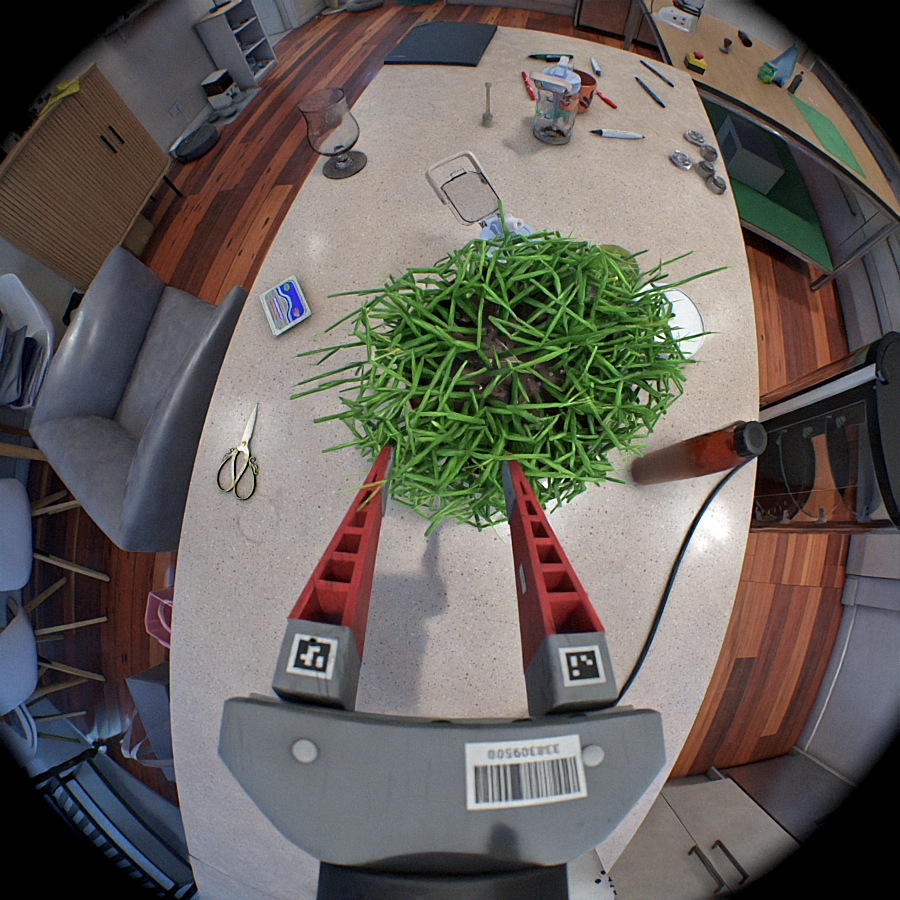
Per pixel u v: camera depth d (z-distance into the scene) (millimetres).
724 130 1252
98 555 1430
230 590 496
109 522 710
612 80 637
